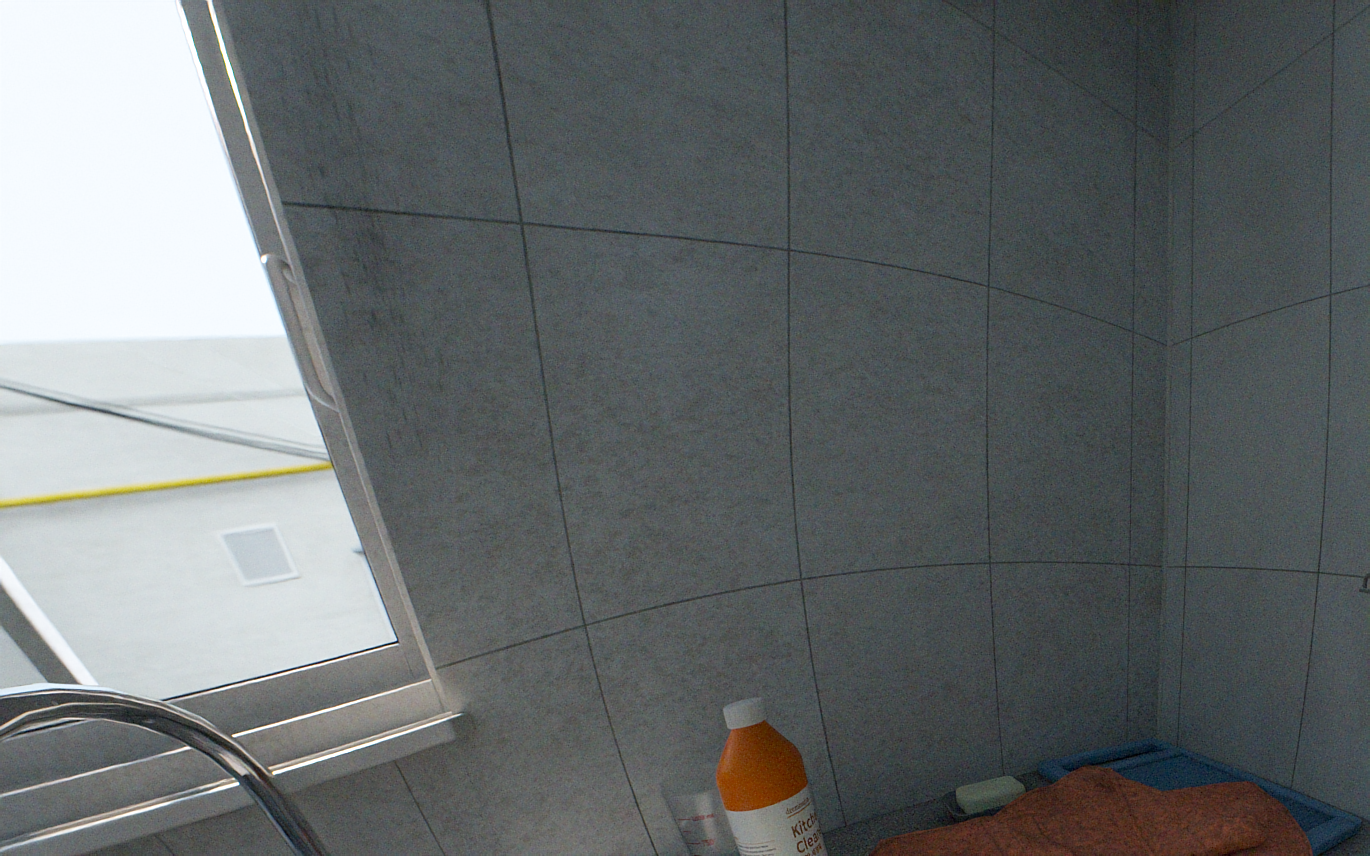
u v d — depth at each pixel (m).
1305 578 0.608
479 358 0.156
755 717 0.320
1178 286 0.520
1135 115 0.334
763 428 0.356
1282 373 0.492
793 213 0.243
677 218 0.191
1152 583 0.788
